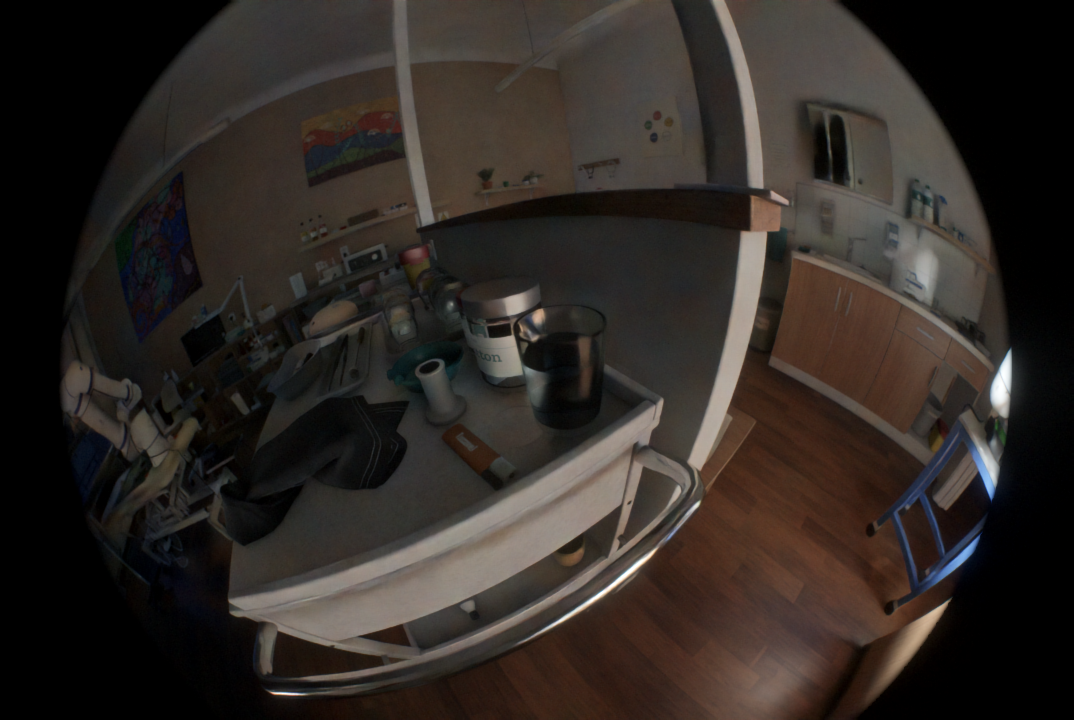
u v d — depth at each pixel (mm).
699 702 261
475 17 962
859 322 791
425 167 2093
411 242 2381
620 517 328
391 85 1439
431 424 266
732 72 76
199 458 1092
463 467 216
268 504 171
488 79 1845
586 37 1407
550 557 478
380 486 203
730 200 124
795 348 1266
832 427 943
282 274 1763
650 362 268
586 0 775
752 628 413
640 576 721
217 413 1563
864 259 793
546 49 998
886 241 548
